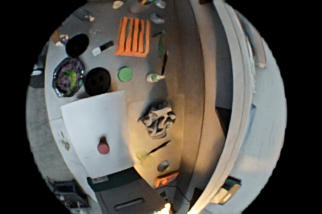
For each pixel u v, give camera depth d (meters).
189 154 0.548
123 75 0.301
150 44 0.355
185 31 0.384
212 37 0.316
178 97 0.491
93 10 0.171
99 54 0.266
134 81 0.360
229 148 0.133
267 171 0.162
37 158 0.516
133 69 0.347
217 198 0.202
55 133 0.221
